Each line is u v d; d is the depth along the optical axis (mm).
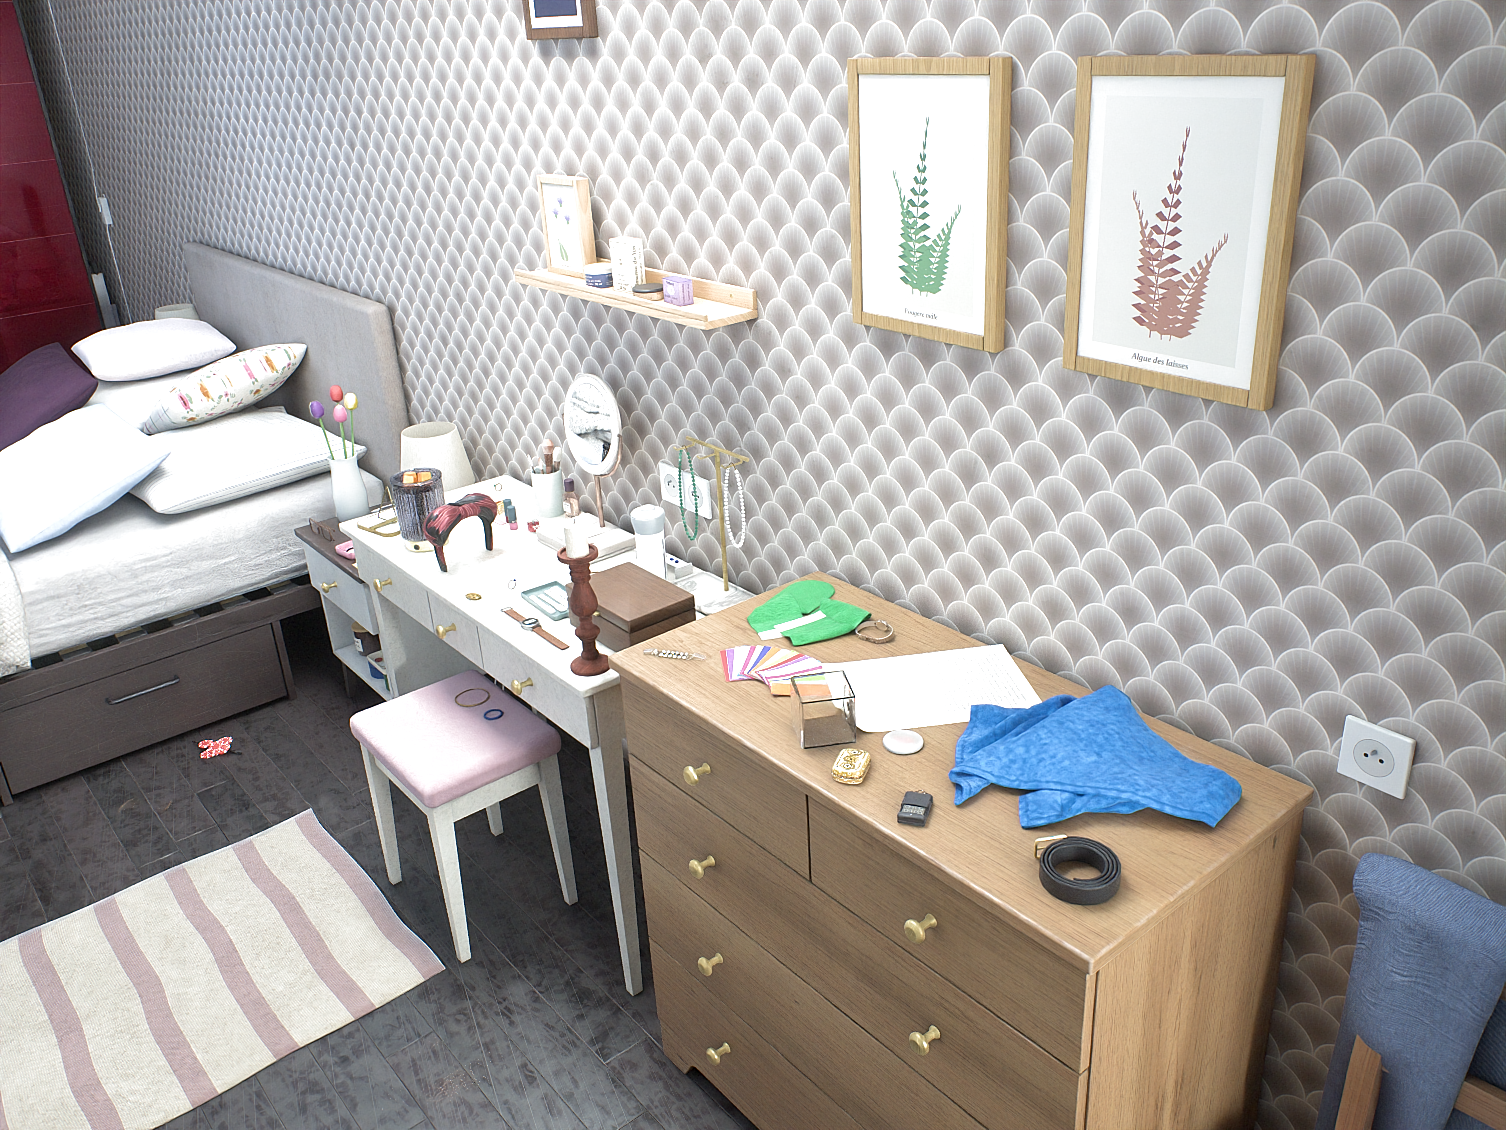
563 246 2581
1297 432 1482
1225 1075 1709
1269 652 1603
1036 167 1660
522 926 2738
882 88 1808
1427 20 1241
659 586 2330
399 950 2682
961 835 1539
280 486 3711
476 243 2992
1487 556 1352
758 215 2140
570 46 2431
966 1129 1635
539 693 2353
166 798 3275
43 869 3021
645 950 2646
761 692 1885
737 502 2452
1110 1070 1463
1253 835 1511
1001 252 1735
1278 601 1570
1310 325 1430
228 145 4195
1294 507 1514
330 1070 2389
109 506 3633
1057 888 1416
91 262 6114
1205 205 1468
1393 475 1406
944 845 1523
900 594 2146
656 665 1981
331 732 3537
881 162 1854
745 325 2261
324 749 3455
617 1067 2357
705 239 2277
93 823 3188
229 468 3550
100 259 6239
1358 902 1498
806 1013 1880
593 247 2536
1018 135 1668
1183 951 1498
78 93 5580
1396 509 1415
